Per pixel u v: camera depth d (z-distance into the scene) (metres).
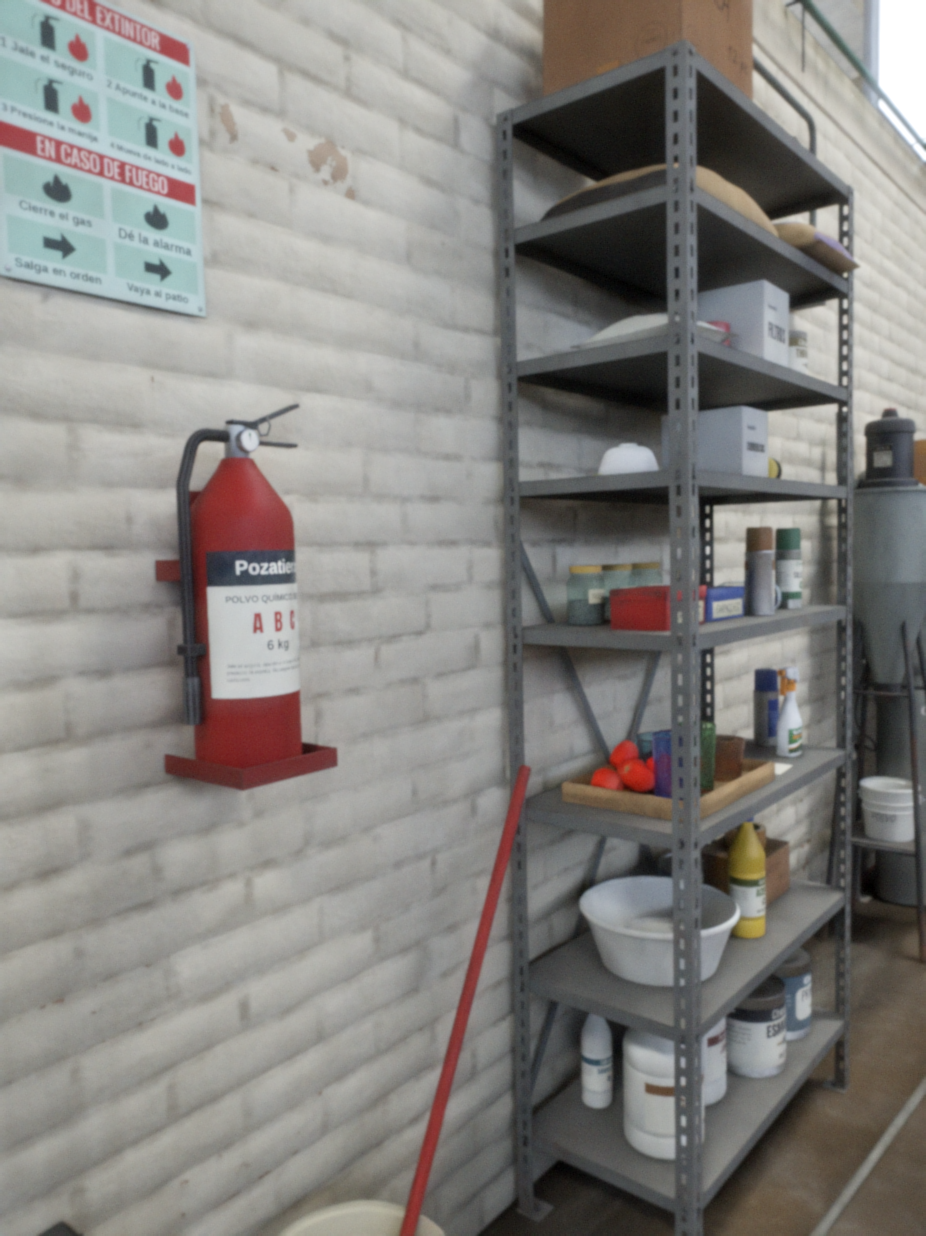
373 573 1.684
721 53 1.858
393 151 1.685
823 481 3.464
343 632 1.622
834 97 3.429
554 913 2.166
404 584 1.743
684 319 1.651
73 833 1.256
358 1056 1.679
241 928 1.479
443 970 1.860
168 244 1.334
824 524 3.483
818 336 3.382
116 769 1.299
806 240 2.059
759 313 2.072
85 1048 1.281
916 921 3.538
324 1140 1.627
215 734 1.288
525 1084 2.003
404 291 1.716
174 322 1.352
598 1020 2.086
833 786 3.640
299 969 1.566
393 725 1.731
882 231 3.948
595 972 2.002
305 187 1.534
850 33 6.201
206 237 1.393
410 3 1.708
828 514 3.528
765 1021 2.182
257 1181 1.518
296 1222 1.502
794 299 2.425
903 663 3.296
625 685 2.378
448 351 1.816
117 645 1.296
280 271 1.497
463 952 1.902
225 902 1.447
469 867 1.909
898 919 3.561
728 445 2.120
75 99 1.223
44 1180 1.237
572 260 2.077
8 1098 1.197
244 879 1.479
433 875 1.832
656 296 2.392
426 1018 1.819
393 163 1.692
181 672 1.379
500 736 1.980
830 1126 2.309
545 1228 1.986
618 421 2.318
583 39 1.826
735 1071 2.209
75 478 1.249
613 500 2.255
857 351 3.723
